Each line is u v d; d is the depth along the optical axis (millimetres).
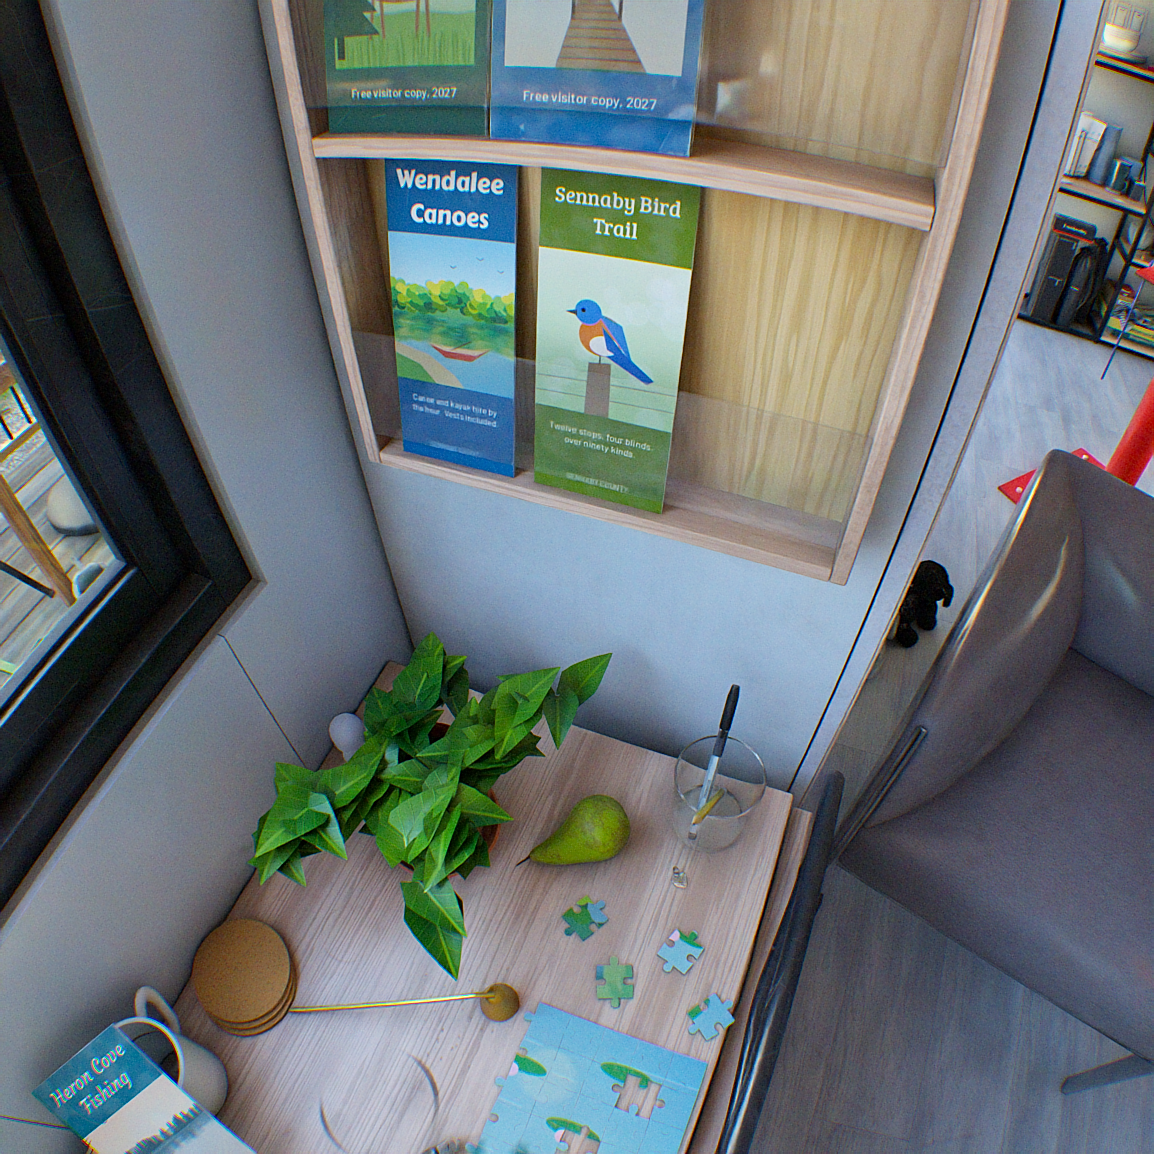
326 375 573
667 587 616
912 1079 1085
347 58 336
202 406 453
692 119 301
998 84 274
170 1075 495
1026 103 274
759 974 602
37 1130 392
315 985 568
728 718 620
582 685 645
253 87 394
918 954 1243
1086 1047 1080
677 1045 540
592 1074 523
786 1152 1019
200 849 558
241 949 571
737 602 597
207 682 529
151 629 497
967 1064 1092
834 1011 1183
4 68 251
